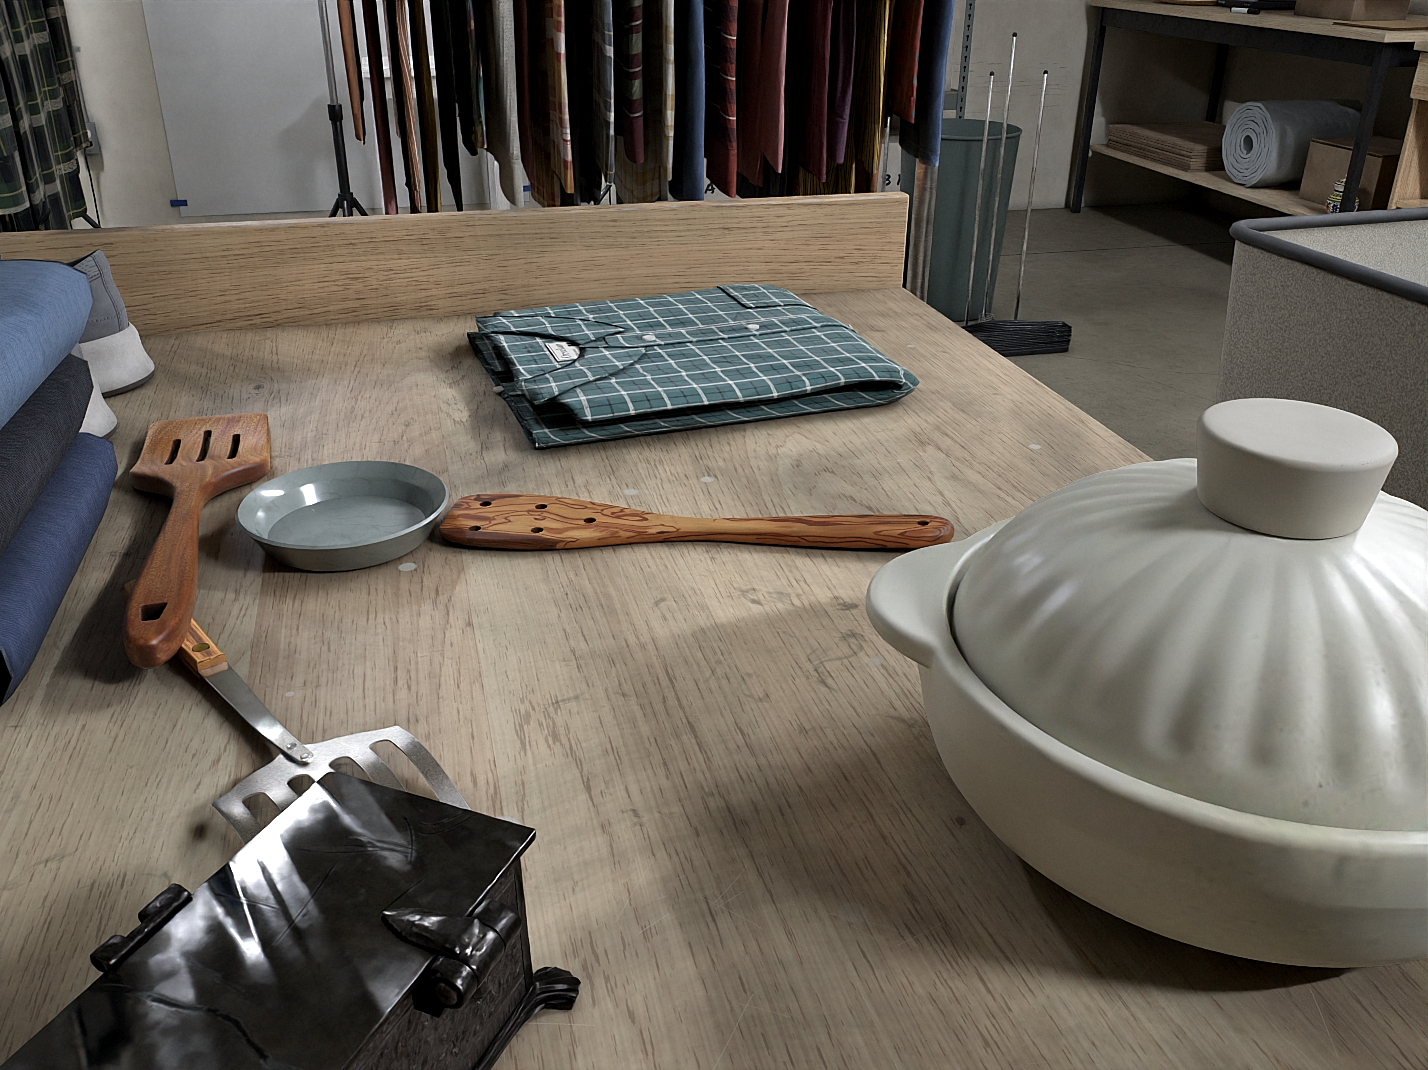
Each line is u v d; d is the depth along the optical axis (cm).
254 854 37.2
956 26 526.6
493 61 144.5
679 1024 41.0
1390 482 189.4
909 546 70.9
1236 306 215.6
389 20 152.1
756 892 46.6
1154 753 39.7
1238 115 467.3
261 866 36.7
